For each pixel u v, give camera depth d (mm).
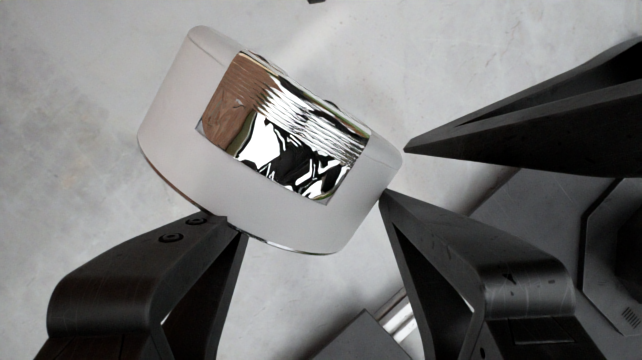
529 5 398
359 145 110
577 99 84
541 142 89
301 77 369
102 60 339
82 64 337
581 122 80
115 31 338
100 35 337
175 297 78
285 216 113
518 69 405
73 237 352
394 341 378
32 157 339
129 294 68
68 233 351
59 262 353
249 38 357
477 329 75
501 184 380
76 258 355
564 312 73
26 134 336
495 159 101
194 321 103
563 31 408
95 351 65
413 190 401
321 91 374
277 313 393
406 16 379
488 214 379
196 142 108
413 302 114
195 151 108
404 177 398
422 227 101
